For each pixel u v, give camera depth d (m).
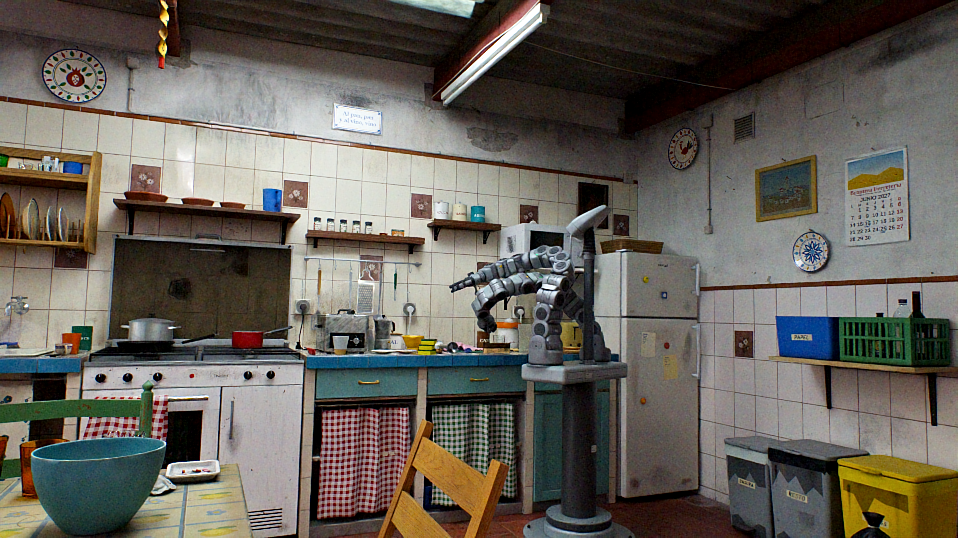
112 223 3.182
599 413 3.642
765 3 3.146
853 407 2.984
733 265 3.710
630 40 3.649
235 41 3.484
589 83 4.361
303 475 2.941
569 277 2.973
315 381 3.087
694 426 3.854
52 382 3.035
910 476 2.412
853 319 2.708
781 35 3.330
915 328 2.504
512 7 2.922
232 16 3.279
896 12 2.760
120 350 2.766
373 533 3.068
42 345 3.027
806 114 3.304
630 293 3.717
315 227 3.541
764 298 3.492
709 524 3.309
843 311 3.056
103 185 3.176
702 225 3.960
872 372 2.909
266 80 3.540
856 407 2.970
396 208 3.810
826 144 3.187
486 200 4.066
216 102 3.423
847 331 2.733
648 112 4.310
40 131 3.079
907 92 2.824
